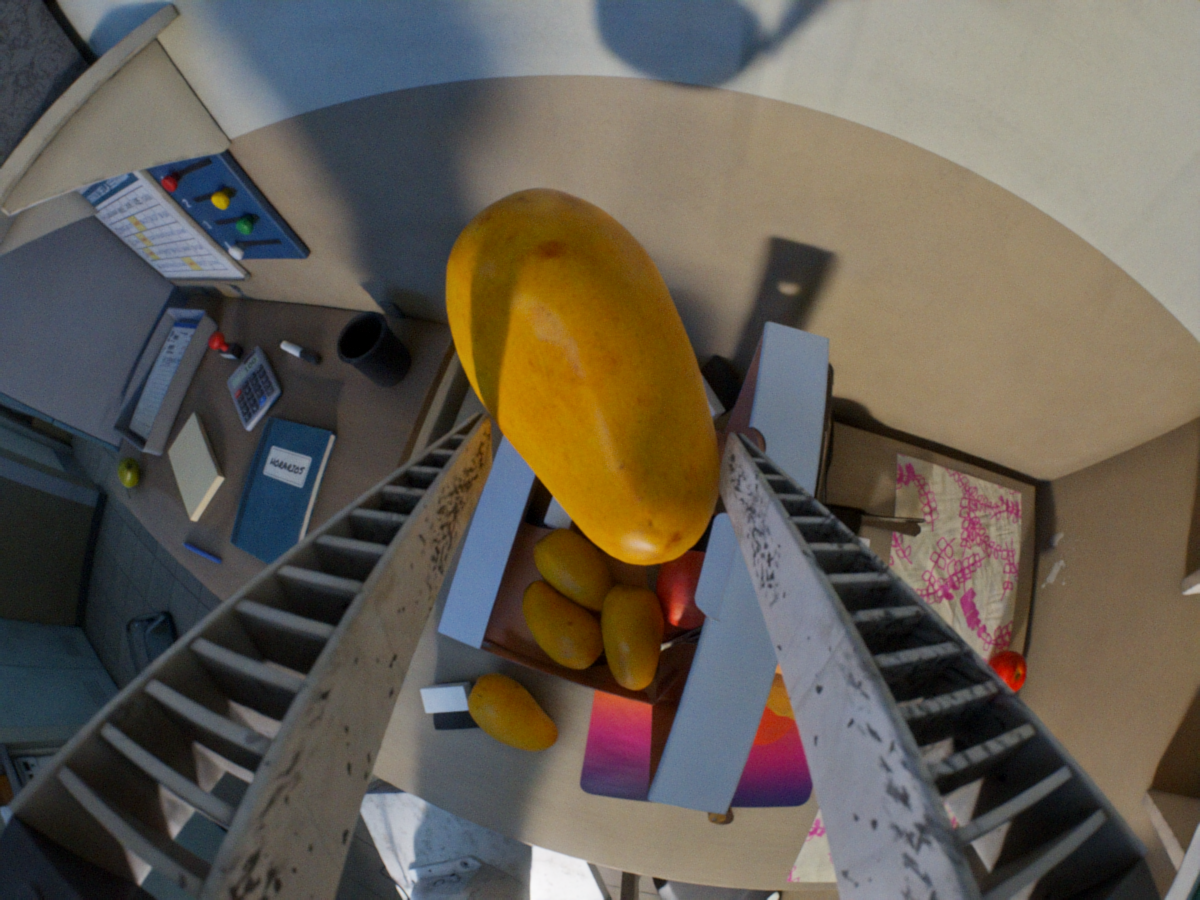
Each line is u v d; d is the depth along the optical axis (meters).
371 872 0.883
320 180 0.345
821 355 0.266
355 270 0.520
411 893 0.402
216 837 0.753
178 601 1.231
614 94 0.223
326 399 0.591
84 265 0.429
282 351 0.634
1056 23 0.058
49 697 0.593
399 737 0.432
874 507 0.482
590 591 0.418
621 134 0.255
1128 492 0.285
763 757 0.400
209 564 0.518
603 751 0.418
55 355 0.413
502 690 0.398
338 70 0.213
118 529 1.370
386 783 0.577
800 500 0.081
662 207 0.313
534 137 0.272
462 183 0.334
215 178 0.319
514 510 0.468
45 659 0.729
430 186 0.343
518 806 0.399
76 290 0.428
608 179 0.299
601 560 0.440
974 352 0.321
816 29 0.141
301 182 0.349
